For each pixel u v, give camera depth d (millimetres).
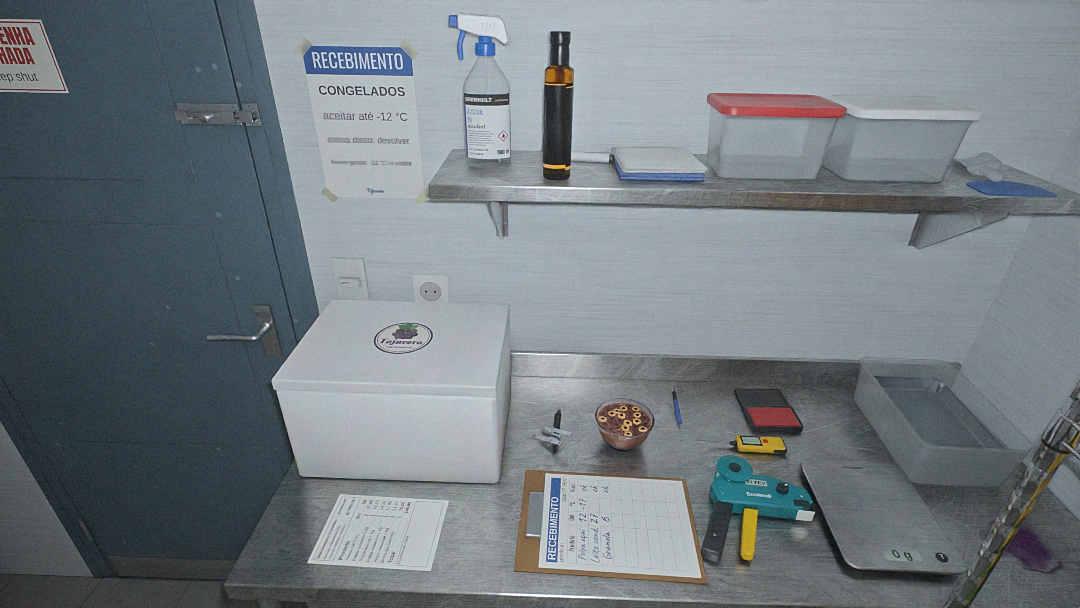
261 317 1361
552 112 917
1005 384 1250
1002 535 736
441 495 1081
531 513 1031
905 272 1264
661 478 1121
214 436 1564
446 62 1076
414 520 1027
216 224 1250
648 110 1108
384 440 1057
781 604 899
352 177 1191
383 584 918
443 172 1007
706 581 927
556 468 1145
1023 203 935
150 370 1454
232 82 1101
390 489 1092
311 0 1030
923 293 1289
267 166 1182
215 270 1305
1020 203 935
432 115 1125
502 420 1139
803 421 1281
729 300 1312
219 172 1191
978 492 1105
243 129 1145
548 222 1230
